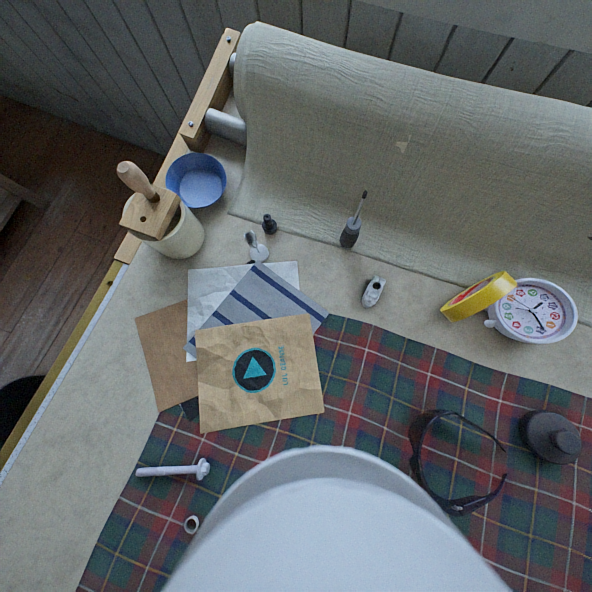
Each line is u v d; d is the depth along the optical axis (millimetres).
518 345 557
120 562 503
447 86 481
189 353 560
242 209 626
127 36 1004
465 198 555
